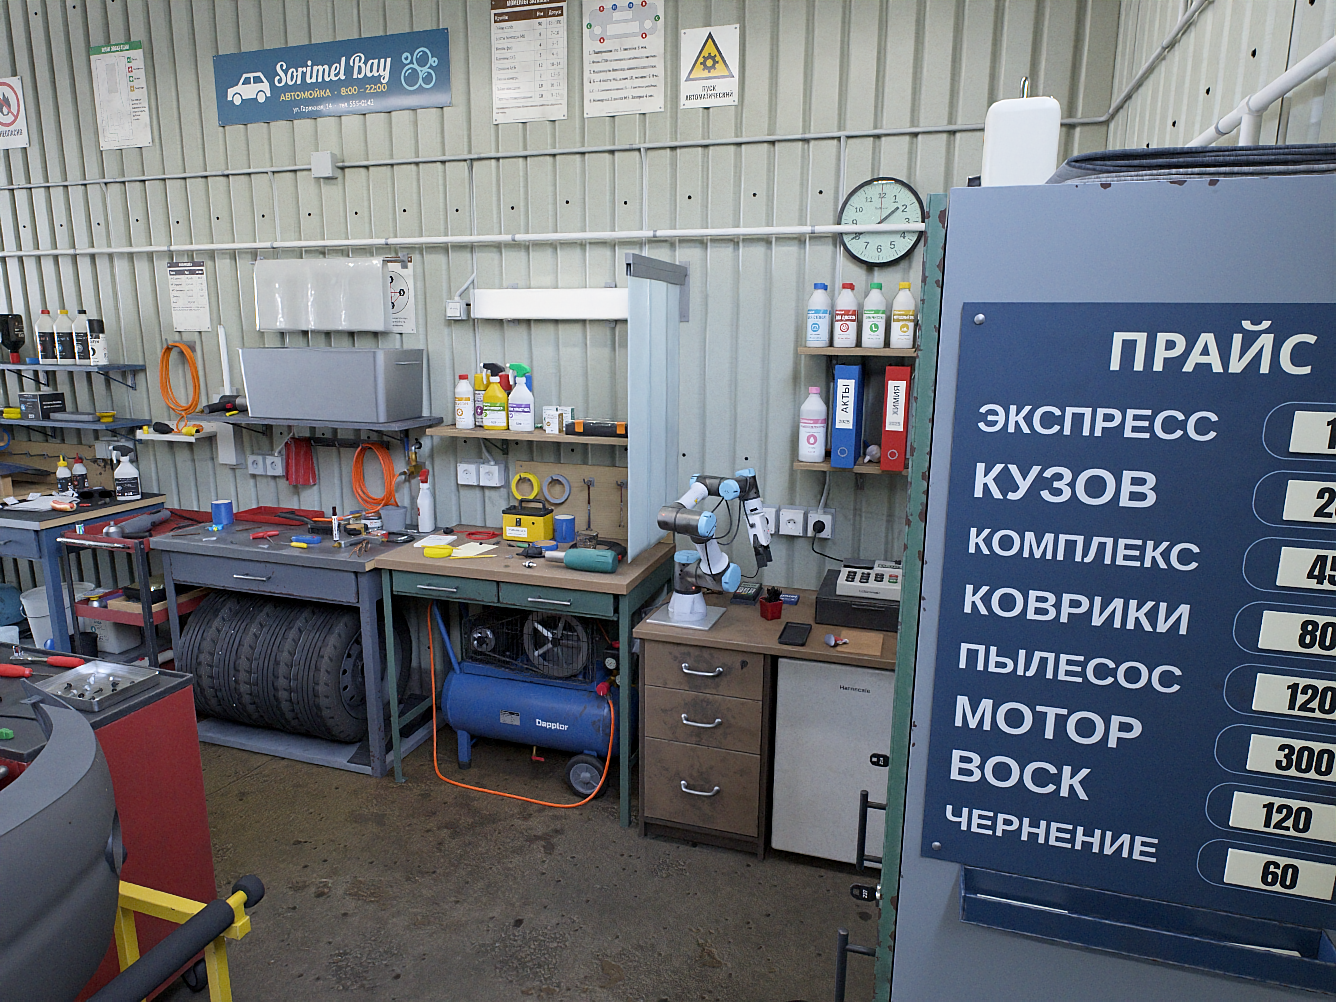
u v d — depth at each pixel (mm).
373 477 3503
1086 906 817
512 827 2829
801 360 2882
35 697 1515
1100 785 790
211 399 3688
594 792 2928
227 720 3497
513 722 3049
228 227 3493
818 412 2669
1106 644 765
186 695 1953
